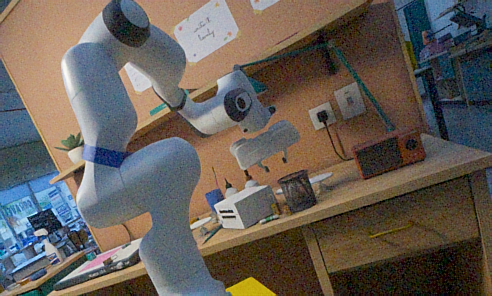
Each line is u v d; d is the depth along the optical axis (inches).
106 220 25.90
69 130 71.21
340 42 43.69
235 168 59.15
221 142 58.27
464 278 38.76
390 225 32.54
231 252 65.58
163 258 25.04
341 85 45.99
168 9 52.01
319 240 36.80
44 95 70.12
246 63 44.22
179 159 22.28
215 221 52.40
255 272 65.91
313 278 60.86
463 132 132.78
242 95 34.32
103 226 26.87
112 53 25.42
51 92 69.05
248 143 39.53
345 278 56.26
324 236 36.35
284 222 36.75
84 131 24.66
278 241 60.30
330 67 45.23
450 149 31.46
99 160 24.26
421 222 31.00
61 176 67.60
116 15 23.08
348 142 48.87
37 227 313.92
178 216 24.29
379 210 32.49
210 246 42.28
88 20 58.68
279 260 62.58
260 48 48.77
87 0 57.03
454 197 28.81
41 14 62.07
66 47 63.02
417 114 43.10
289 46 41.50
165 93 33.69
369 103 45.29
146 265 26.36
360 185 35.12
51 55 65.20
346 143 49.07
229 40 50.21
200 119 37.08
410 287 52.62
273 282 65.00
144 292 80.94
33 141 406.60
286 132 38.00
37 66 67.73
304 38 40.42
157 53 28.73
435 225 30.50
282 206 39.58
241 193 44.52
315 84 47.55
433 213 30.17
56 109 70.35
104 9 23.69
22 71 69.87
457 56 166.61
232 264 66.56
